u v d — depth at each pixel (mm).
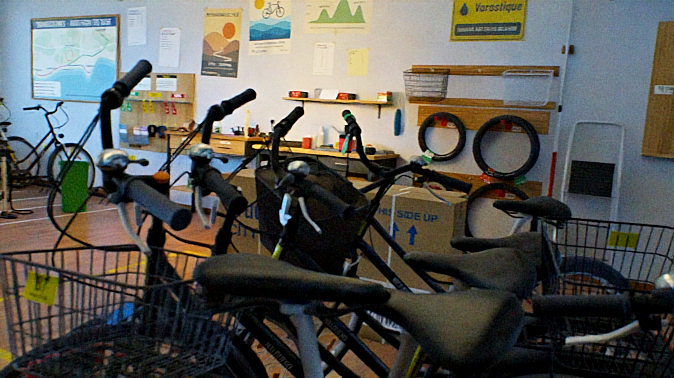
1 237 4431
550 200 2024
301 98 5055
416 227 2641
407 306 810
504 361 1248
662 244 3908
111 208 5947
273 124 5429
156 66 6139
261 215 1731
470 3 4413
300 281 755
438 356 713
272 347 1389
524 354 1239
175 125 6052
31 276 789
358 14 4898
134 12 6233
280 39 5317
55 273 3591
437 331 745
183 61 5940
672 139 3810
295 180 1258
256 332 1382
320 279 755
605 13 3961
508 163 4377
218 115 1328
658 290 697
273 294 748
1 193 5673
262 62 5442
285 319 1355
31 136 7346
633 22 3882
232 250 3203
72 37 6773
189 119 5946
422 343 748
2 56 7512
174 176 6144
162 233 1114
